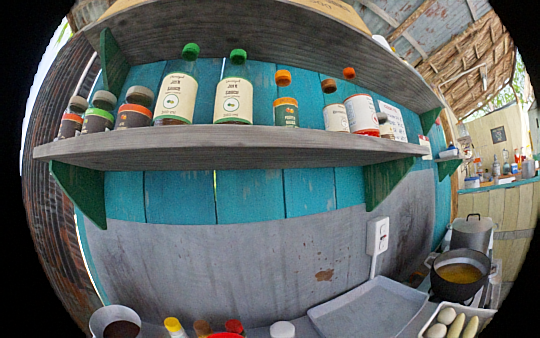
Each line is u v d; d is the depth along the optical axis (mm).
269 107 372
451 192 921
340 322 250
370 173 412
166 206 262
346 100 321
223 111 199
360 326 213
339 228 381
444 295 158
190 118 192
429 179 641
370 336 165
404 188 516
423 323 117
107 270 151
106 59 138
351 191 415
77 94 152
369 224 404
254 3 197
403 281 471
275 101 262
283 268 317
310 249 346
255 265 299
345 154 211
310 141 157
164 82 165
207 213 290
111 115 156
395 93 526
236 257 289
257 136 140
